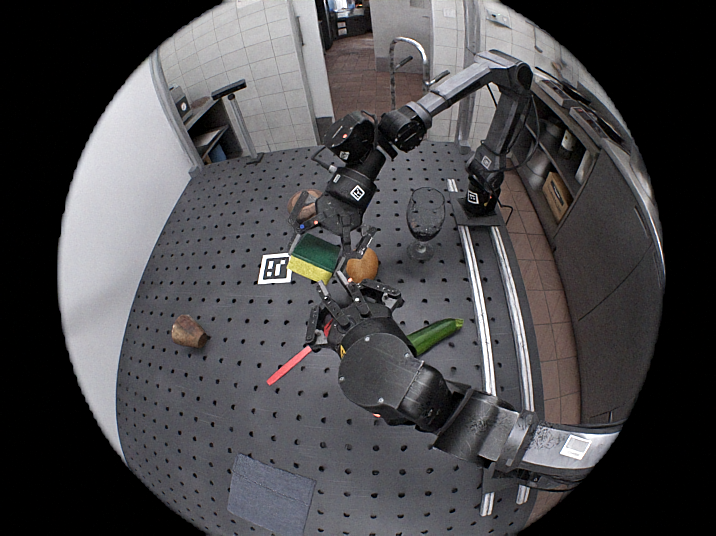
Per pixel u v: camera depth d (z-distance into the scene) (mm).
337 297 613
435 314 571
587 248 980
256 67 1402
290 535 326
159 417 470
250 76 1462
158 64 484
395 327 278
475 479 377
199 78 1382
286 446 448
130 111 494
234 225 769
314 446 447
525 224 1558
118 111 419
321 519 357
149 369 539
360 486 398
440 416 193
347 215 429
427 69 1106
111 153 477
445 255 647
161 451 417
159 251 757
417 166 835
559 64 997
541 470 122
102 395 413
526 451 140
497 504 330
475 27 469
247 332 584
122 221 601
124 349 571
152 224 757
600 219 852
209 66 1309
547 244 1465
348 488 397
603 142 673
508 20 825
